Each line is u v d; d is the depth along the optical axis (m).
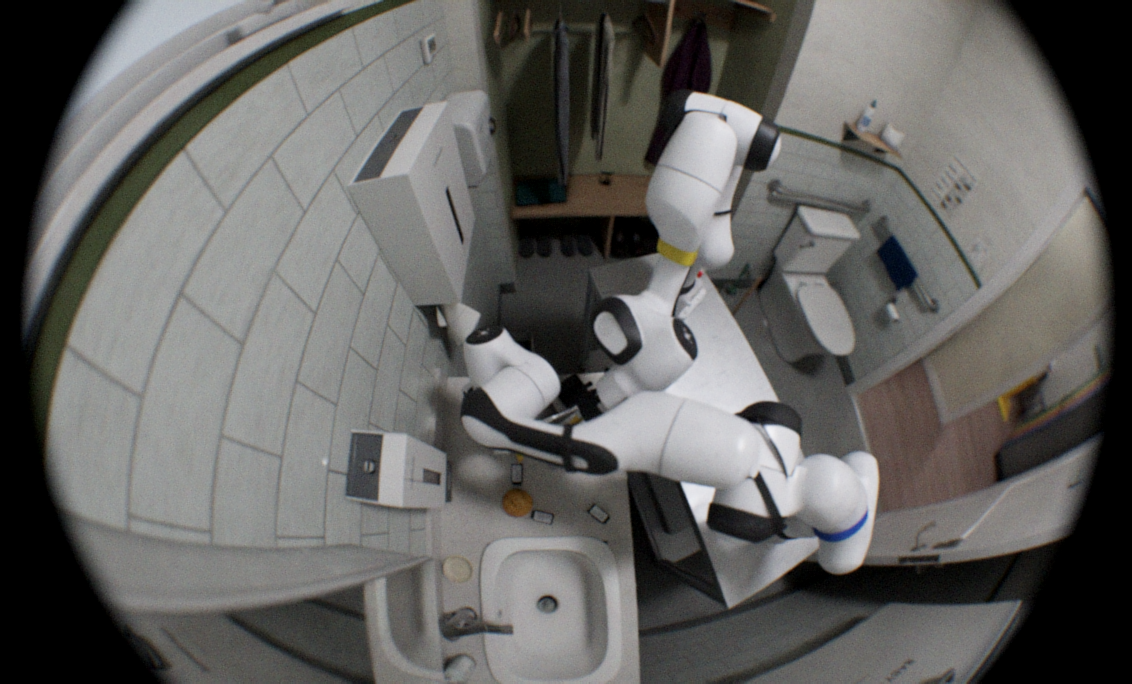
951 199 0.817
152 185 0.103
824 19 0.625
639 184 2.005
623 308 0.512
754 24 0.967
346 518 0.375
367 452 0.427
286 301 0.315
